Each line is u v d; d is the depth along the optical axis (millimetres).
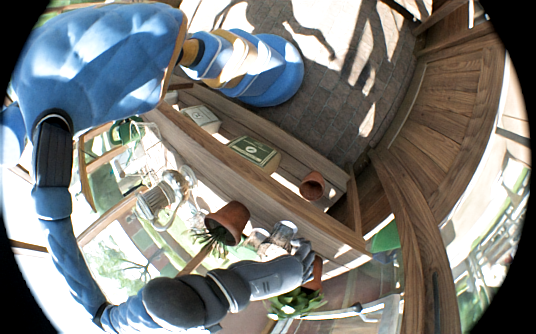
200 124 840
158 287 67
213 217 339
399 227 288
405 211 299
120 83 137
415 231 217
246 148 798
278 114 1086
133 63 131
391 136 663
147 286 63
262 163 737
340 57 715
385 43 478
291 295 267
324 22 620
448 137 170
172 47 187
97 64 57
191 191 543
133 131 508
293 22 711
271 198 372
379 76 638
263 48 518
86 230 243
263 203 391
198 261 608
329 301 944
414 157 389
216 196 473
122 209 569
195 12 886
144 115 536
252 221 444
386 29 399
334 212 1037
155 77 212
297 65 747
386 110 711
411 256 163
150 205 325
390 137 673
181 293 76
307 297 257
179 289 79
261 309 1411
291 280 149
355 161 966
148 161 658
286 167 941
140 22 76
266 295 132
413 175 361
